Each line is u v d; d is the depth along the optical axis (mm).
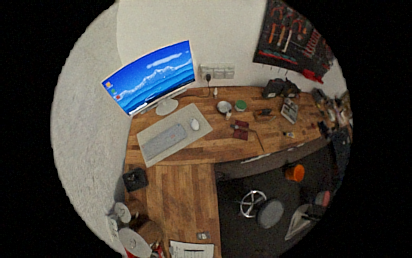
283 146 648
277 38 433
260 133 709
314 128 679
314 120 734
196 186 573
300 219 724
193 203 523
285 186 1137
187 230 431
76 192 144
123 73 403
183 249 345
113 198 420
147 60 436
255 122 752
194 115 796
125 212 338
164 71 545
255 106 821
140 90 543
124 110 562
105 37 256
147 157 644
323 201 587
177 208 506
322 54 332
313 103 849
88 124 324
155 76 536
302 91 970
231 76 751
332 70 445
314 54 408
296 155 1345
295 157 1332
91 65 254
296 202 949
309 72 623
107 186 407
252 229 892
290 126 720
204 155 661
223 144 688
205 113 802
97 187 310
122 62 562
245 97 868
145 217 459
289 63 611
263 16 322
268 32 416
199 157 656
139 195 534
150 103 656
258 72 798
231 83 939
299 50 451
